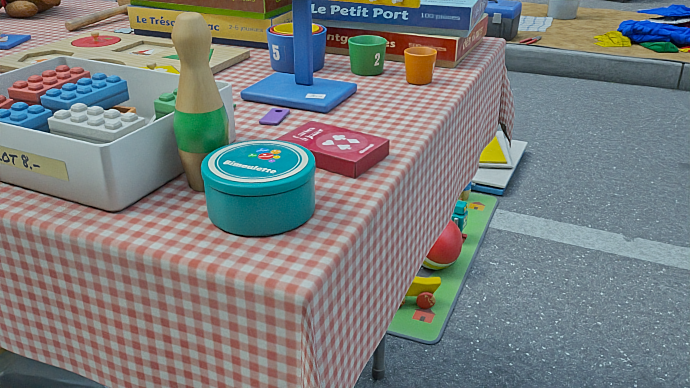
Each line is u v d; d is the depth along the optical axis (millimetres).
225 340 481
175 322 496
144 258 479
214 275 457
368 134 635
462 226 1833
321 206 540
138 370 536
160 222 516
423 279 1581
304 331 444
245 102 773
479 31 980
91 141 559
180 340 502
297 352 456
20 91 643
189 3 996
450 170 791
